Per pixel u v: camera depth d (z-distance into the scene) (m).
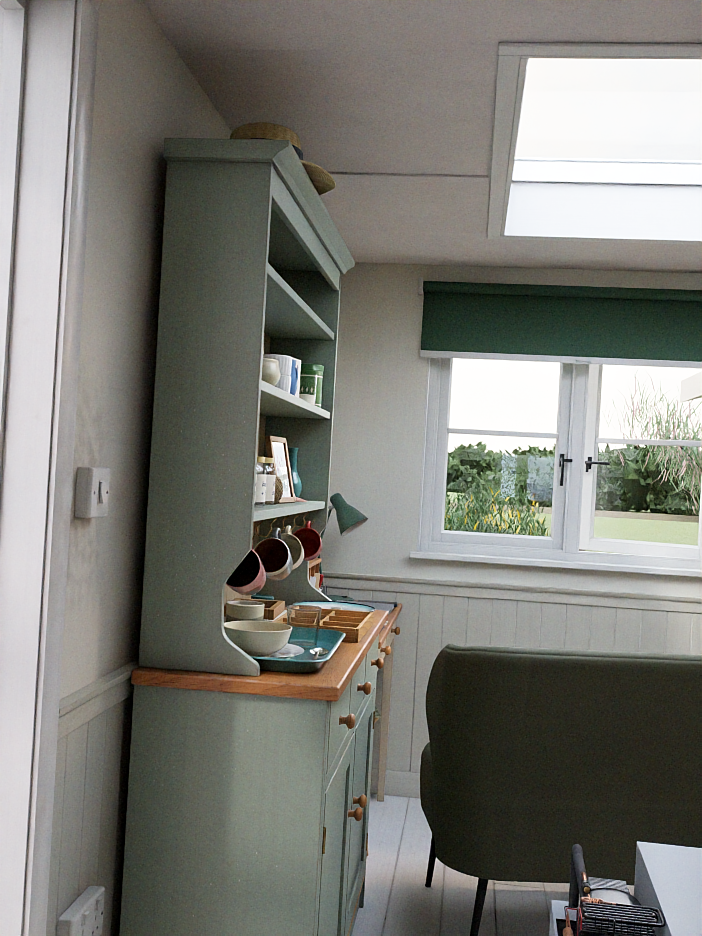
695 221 3.416
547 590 3.989
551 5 1.818
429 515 4.116
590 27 1.896
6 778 1.574
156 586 1.990
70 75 1.574
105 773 1.906
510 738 2.608
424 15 1.885
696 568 3.991
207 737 1.954
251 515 1.970
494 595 4.022
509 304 4.026
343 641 2.426
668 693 2.609
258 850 1.940
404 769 4.062
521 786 2.632
